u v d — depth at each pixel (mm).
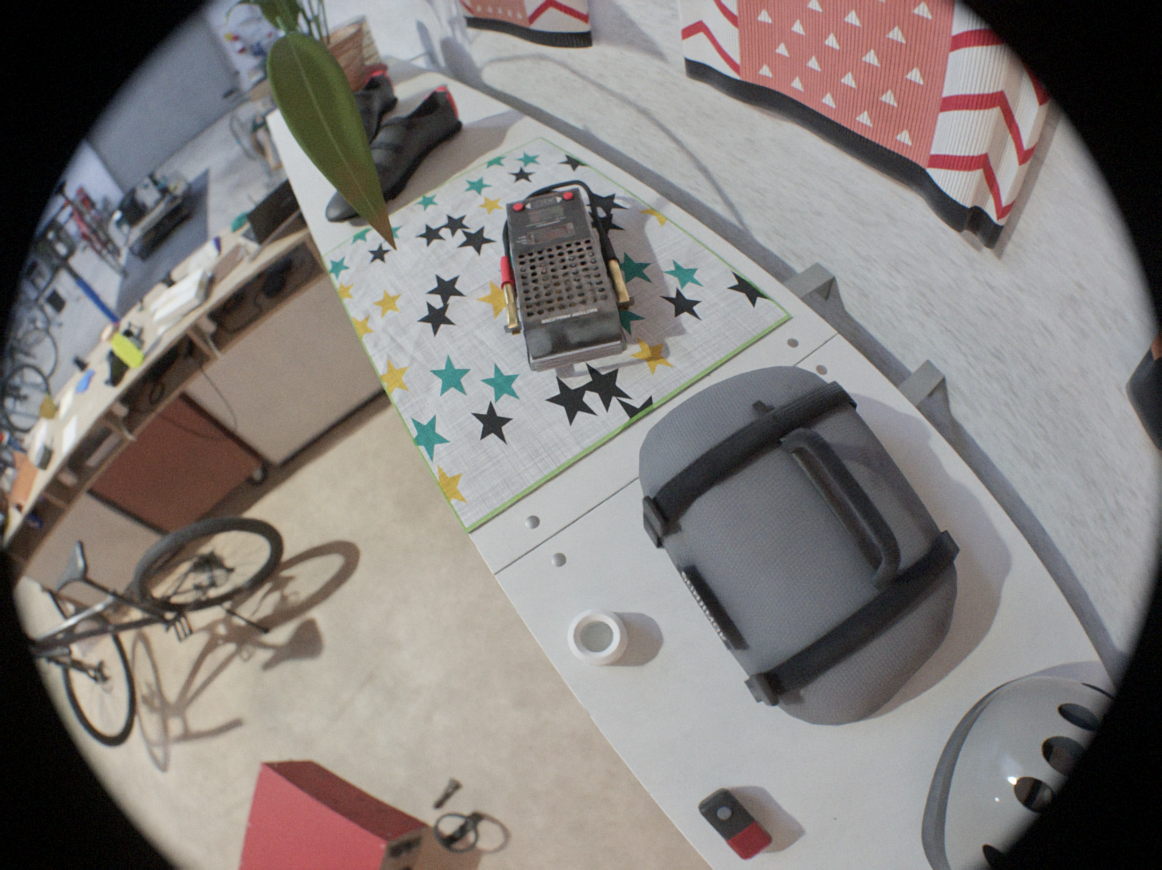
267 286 1617
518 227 529
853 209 461
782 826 291
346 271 610
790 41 341
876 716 317
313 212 707
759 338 480
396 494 2130
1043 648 301
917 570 292
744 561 327
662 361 479
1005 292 342
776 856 279
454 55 1020
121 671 1866
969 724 256
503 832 1473
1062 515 381
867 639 284
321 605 1946
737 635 333
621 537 413
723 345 478
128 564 1918
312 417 2176
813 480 325
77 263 4752
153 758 1629
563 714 1662
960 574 352
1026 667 299
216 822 1483
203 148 5122
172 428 1650
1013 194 263
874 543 308
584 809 1492
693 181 675
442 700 1727
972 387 445
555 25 570
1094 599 356
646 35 517
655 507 360
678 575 394
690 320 496
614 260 500
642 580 396
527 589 404
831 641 287
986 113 226
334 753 1653
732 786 314
